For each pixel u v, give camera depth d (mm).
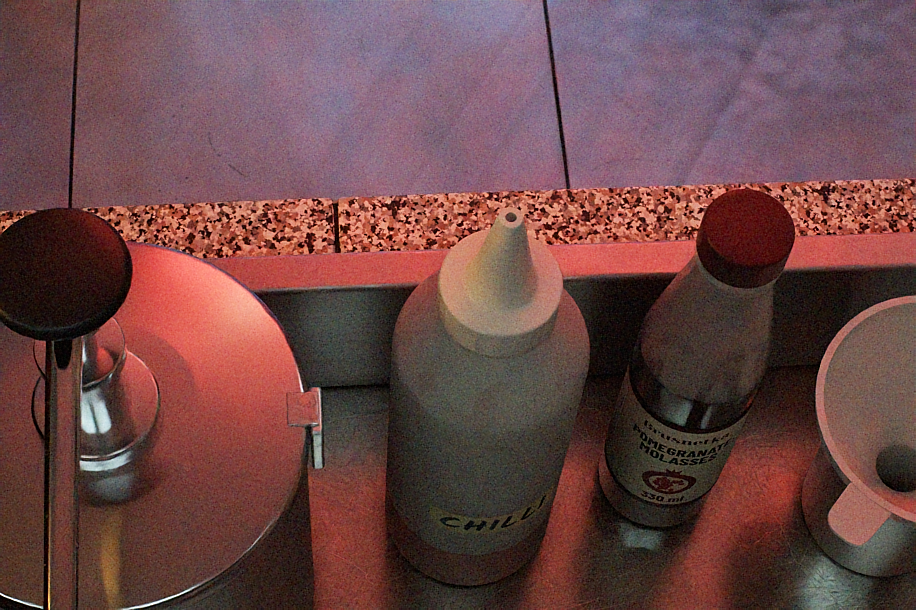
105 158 1988
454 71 2070
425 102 2047
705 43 2111
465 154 2017
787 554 844
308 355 839
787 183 944
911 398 811
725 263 648
